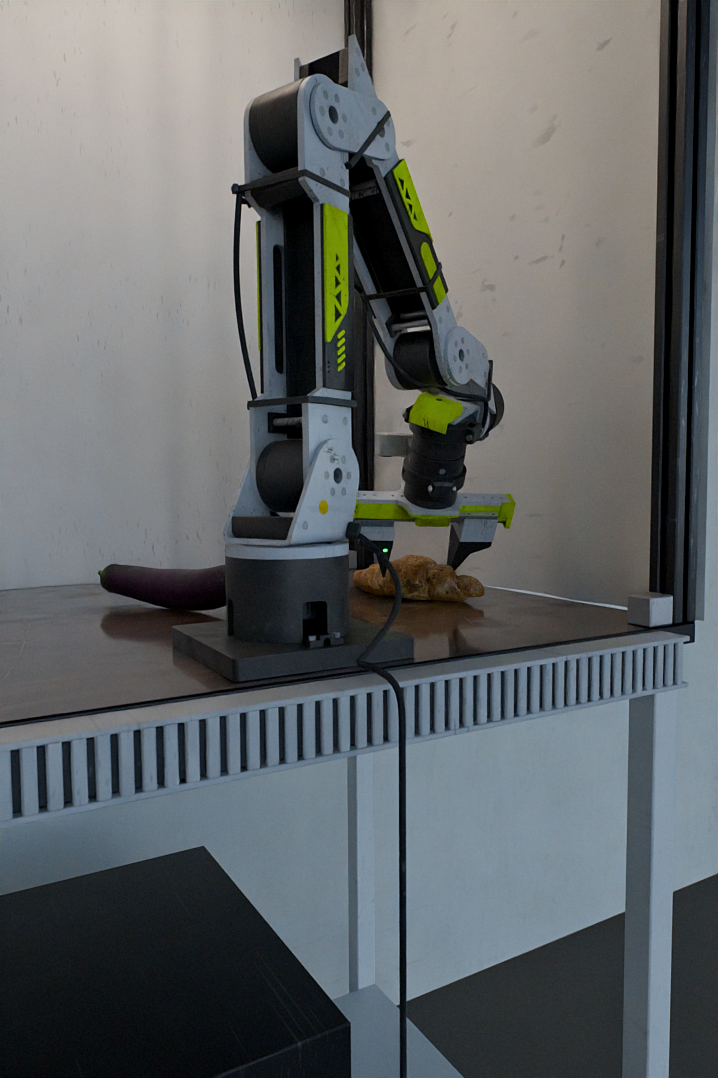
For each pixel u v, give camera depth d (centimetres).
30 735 40.9
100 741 42.1
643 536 77.1
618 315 79.1
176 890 91.9
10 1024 69.1
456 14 98.6
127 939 82.0
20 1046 66.4
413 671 54.4
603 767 178.7
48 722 43.1
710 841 200.9
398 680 51.9
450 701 54.0
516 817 165.8
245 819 133.7
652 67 74.0
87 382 101.1
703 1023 147.3
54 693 48.1
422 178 107.3
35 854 116.5
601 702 61.2
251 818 134.3
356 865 121.1
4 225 95.5
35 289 97.9
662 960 73.3
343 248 58.2
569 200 83.5
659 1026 73.6
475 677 55.2
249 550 55.3
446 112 101.6
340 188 58.3
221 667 52.4
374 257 71.5
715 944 172.5
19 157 96.0
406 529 114.6
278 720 47.7
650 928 72.3
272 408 61.0
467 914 160.4
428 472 78.0
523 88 89.4
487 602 84.0
